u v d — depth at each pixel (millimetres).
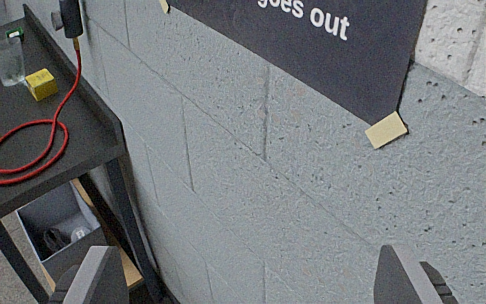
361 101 362
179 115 657
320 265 556
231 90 507
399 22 296
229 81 500
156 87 678
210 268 929
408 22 291
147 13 582
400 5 288
